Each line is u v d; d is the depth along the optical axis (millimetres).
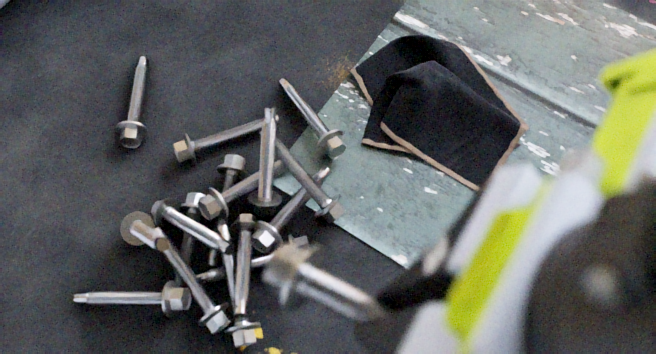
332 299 246
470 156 588
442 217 568
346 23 654
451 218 568
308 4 664
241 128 591
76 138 604
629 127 195
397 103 592
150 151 598
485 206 202
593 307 128
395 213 570
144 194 580
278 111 614
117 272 552
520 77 626
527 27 649
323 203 554
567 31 647
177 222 541
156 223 551
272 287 259
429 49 619
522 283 151
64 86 627
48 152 598
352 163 590
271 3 665
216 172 589
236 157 569
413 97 585
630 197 127
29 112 615
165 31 652
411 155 593
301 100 603
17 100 621
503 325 147
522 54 636
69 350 526
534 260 154
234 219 570
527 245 157
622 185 180
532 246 155
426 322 185
